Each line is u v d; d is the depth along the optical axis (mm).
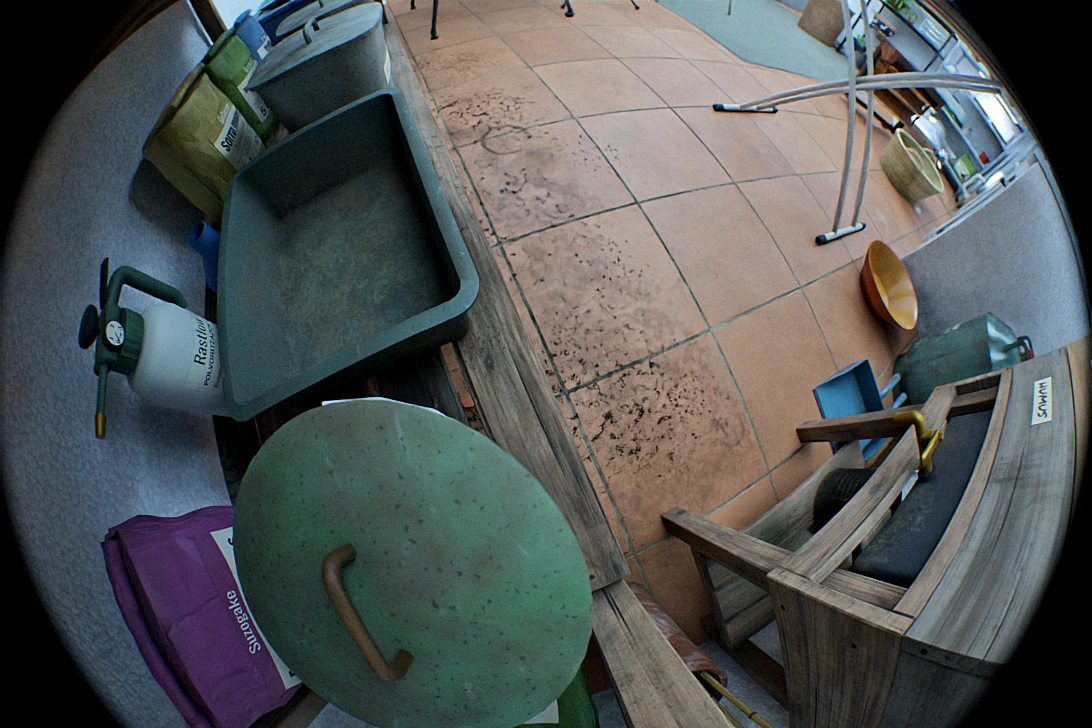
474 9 951
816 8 992
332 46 237
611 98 795
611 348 639
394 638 132
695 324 655
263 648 154
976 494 94
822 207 757
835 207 764
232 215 282
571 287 661
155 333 185
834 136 871
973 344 334
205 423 352
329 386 311
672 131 774
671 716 123
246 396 254
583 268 671
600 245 683
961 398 216
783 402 629
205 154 258
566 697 333
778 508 442
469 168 718
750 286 680
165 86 190
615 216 700
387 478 151
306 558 139
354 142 362
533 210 696
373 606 136
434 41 871
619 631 247
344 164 385
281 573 135
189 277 368
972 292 411
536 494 152
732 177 748
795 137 827
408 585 140
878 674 79
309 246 393
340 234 397
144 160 210
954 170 892
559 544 148
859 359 659
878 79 301
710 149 767
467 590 141
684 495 588
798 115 870
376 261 389
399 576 140
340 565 124
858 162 850
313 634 128
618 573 330
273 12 353
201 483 302
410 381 365
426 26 911
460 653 133
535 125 756
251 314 295
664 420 615
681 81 843
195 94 186
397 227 399
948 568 77
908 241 782
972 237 346
